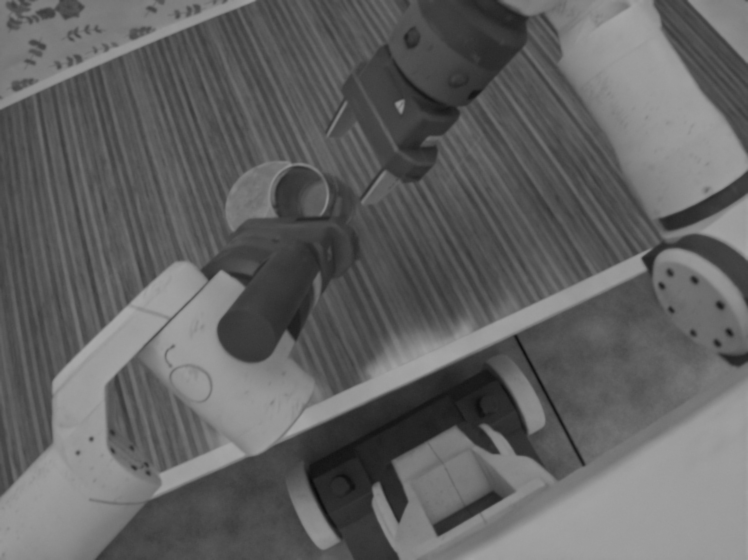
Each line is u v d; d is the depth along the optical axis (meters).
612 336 1.378
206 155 0.805
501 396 1.137
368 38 0.868
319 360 0.676
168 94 0.857
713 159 0.310
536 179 0.748
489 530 0.096
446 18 0.359
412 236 0.730
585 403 1.322
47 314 0.728
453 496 0.614
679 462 0.061
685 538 0.052
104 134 0.837
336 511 1.077
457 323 0.681
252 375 0.312
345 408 0.654
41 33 0.823
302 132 0.807
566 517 0.061
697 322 0.319
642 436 0.106
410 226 0.735
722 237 0.292
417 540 0.470
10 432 0.669
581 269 0.695
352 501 1.082
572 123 0.779
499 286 0.695
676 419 0.083
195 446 0.648
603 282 0.688
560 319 1.405
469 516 0.572
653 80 0.313
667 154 0.318
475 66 0.380
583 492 0.064
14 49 0.824
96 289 0.736
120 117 0.847
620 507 0.059
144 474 0.302
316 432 1.345
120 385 0.682
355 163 0.779
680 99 0.312
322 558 1.236
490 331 0.676
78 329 0.716
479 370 1.372
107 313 0.721
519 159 0.762
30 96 0.884
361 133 0.798
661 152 0.320
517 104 0.798
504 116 0.791
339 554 1.237
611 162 0.750
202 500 1.303
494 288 0.694
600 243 0.706
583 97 0.350
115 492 0.279
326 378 0.667
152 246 0.754
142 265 0.744
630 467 0.064
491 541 0.064
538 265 0.701
